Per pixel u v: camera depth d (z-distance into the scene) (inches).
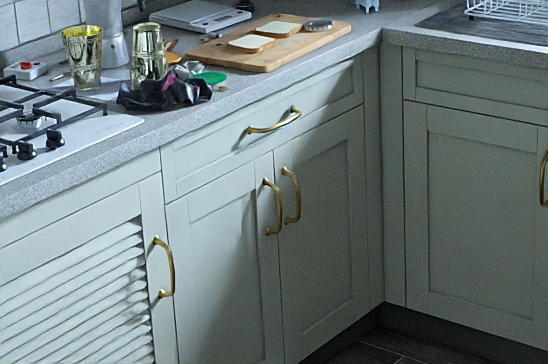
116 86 117.45
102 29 115.90
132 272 110.43
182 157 112.52
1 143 103.43
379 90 134.38
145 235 110.24
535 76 122.66
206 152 114.93
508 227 130.50
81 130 107.04
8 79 115.45
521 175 127.56
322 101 127.33
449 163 132.35
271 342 127.97
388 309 146.95
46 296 102.94
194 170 114.12
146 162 108.55
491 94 126.62
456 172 132.19
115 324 109.66
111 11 120.86
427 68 130.21
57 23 128.33
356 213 135.54
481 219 132.20
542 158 125.10
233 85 116.17
